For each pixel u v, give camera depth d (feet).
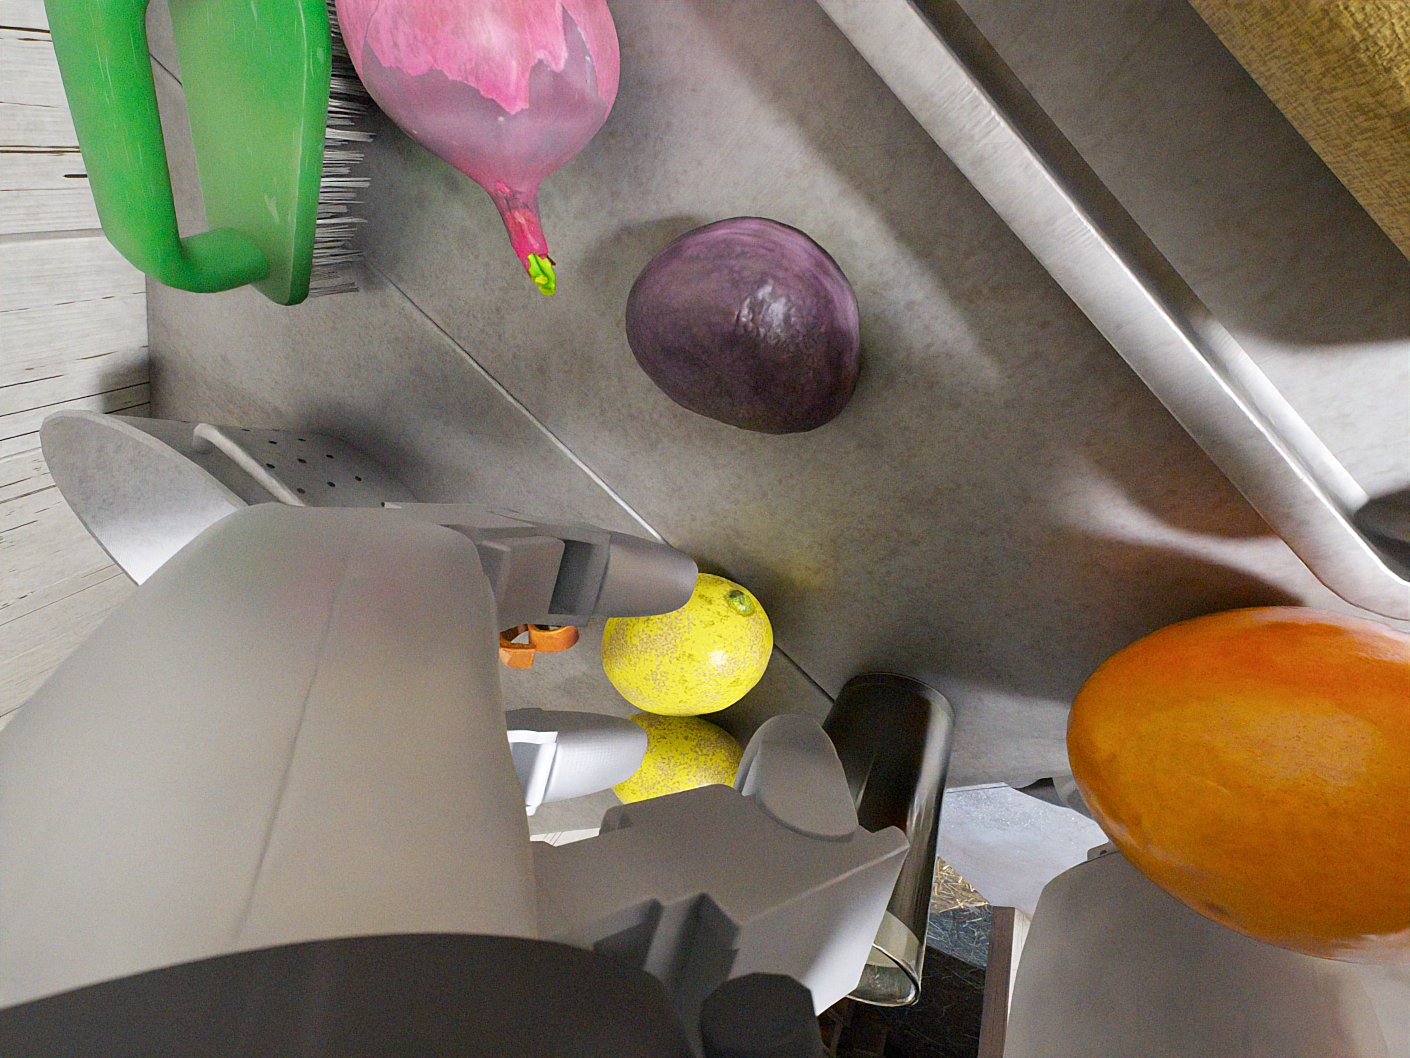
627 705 1.395
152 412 1.576
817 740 0.377
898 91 0.455
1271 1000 0.737
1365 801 0.433
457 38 0.465
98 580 2.189
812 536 0.878
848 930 0.255
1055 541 0.724
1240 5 0.347
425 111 0.514
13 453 1.402
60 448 1.109
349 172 0.853
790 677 1.085
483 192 0.780
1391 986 0.743
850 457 0.777
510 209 0.636
